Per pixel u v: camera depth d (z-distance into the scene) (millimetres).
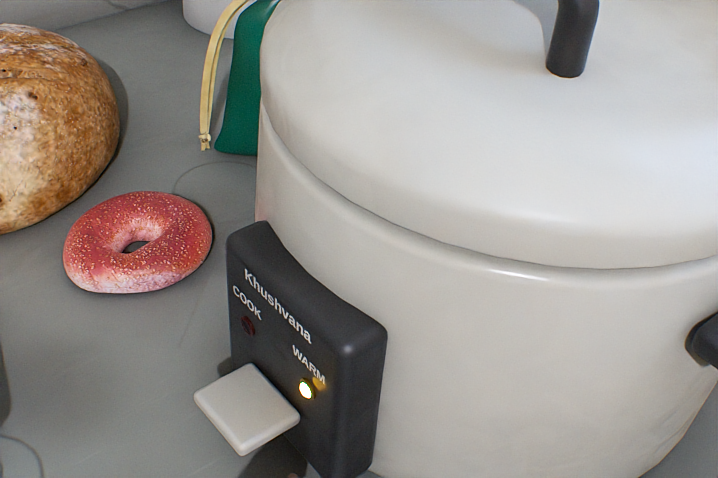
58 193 590
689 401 400
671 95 328
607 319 333
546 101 320
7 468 448
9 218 571
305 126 341
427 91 325
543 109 317
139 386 495
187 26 830
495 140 311
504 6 363
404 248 332
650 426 394
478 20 356
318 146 336
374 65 338
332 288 371
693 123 320
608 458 401
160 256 545
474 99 321
